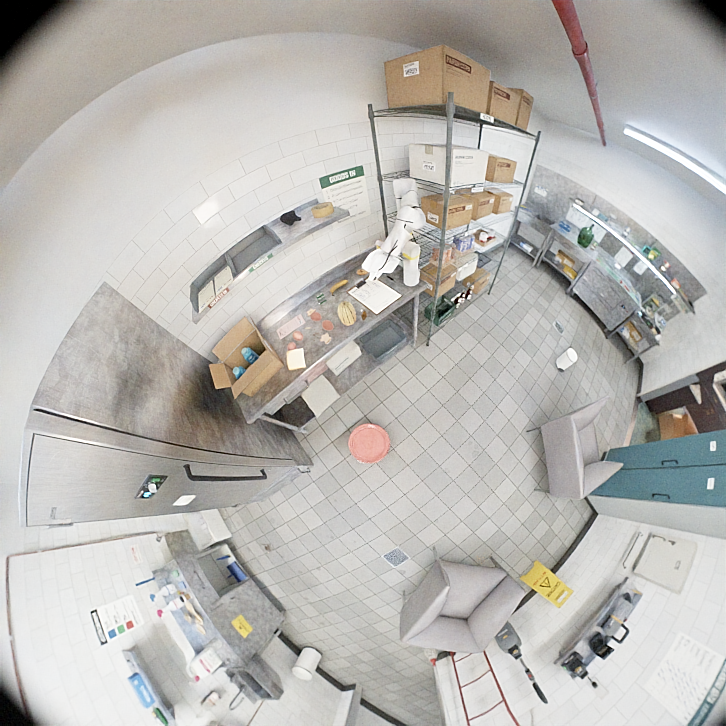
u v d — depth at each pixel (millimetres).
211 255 672
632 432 1282
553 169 1147
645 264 855
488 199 957
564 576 735
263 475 977
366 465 1768
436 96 255
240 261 688
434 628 598
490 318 2204
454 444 1752
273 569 1319
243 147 348
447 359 2067
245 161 412
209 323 938
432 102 288
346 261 1343
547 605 583
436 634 546
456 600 772
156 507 426
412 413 1906
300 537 1505
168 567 565
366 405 1980
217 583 937
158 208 294
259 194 602
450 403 1900
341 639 868
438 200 890
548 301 2242
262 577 1255
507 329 2128
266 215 727
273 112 274
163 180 228
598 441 1420
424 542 1413
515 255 2663
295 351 1150
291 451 1478
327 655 718
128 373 345
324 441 1886
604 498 887
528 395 1815
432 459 1727
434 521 1492
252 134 318
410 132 639
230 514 1596
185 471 493
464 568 966
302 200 783
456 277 1720
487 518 1417
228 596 734
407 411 1919
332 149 589
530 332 2083
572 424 995
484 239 1383
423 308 2333
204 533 1337
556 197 1451
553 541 1108
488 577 852
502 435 1713
